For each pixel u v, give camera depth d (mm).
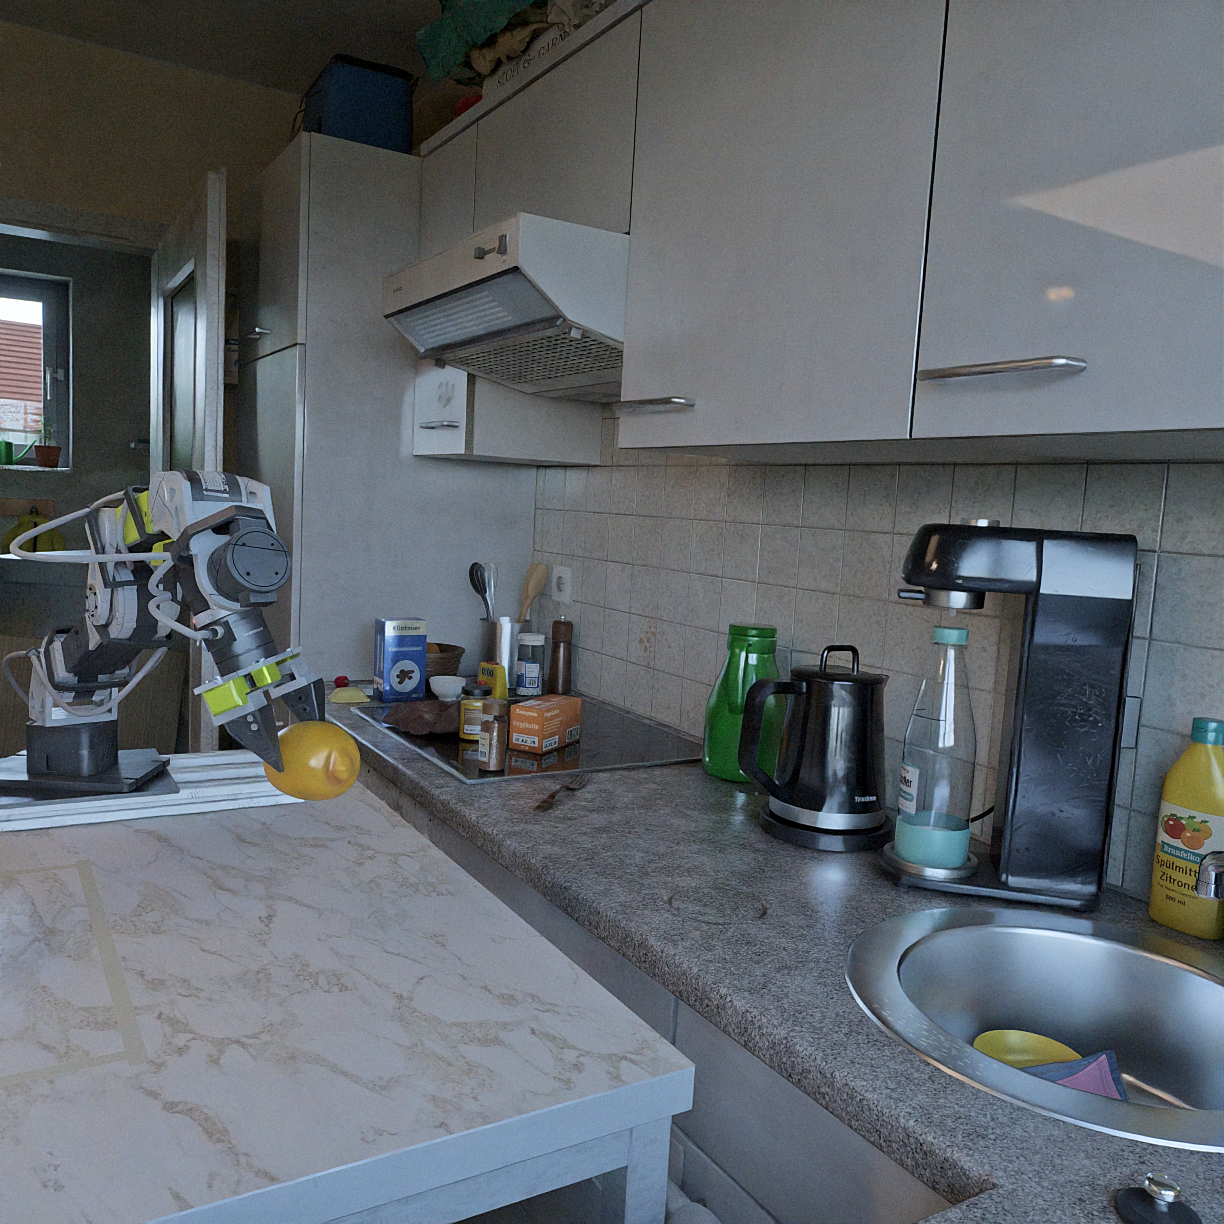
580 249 1551
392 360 2340
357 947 886
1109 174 918
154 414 3165
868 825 1366
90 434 4936
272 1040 730
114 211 2991
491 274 1583
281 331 2343
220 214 2326
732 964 997
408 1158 621
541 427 2218
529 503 2561
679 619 2049
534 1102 672
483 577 2500
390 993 808
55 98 2885
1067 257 953
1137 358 897
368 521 2356
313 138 2196
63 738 1182
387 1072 698
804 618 1739
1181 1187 695
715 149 1403
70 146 2917
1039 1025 1130
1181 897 1136
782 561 1786
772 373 1307
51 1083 665
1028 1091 797
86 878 1005
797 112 1263
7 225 2884
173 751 2694
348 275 2267
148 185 3028
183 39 2859
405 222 2318
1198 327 852
